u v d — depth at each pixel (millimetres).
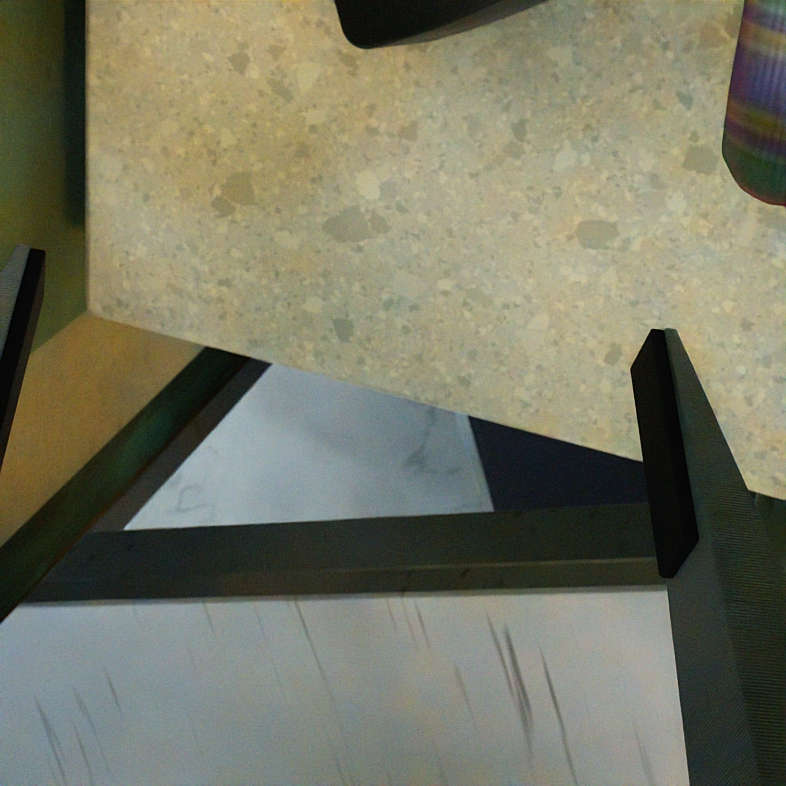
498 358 388
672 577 173
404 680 493
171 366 551
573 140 361
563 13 351
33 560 484
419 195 381
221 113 393
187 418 588
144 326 426
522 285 379
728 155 221
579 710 473
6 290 170
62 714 556
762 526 168
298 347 409
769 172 213
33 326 175
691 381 184
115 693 543
